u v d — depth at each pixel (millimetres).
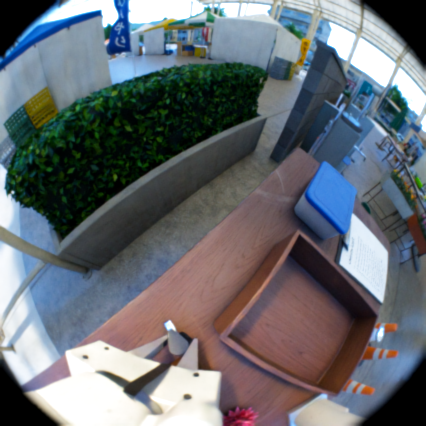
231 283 267
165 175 784
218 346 208
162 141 713
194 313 236
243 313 171
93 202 633
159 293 246
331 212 269
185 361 124
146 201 807
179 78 489
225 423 98
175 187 936
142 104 478
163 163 766
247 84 818
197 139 945
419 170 1583
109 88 446
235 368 186
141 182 696
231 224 324
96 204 660
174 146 802
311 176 431
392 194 931
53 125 308
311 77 688
